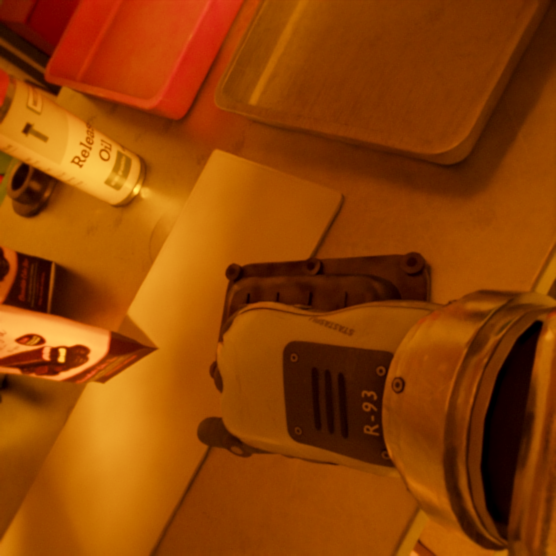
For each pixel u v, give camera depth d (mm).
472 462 103
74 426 478
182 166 510
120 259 524
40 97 452
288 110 438
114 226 549
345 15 431
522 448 97
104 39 687
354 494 309
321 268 355
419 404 111
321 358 149
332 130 354
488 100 293
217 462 375
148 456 412
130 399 445
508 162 314
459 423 106
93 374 429
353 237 364
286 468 341
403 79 375
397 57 385
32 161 469
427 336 118
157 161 538
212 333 412
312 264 357
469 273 308
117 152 515
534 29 321
